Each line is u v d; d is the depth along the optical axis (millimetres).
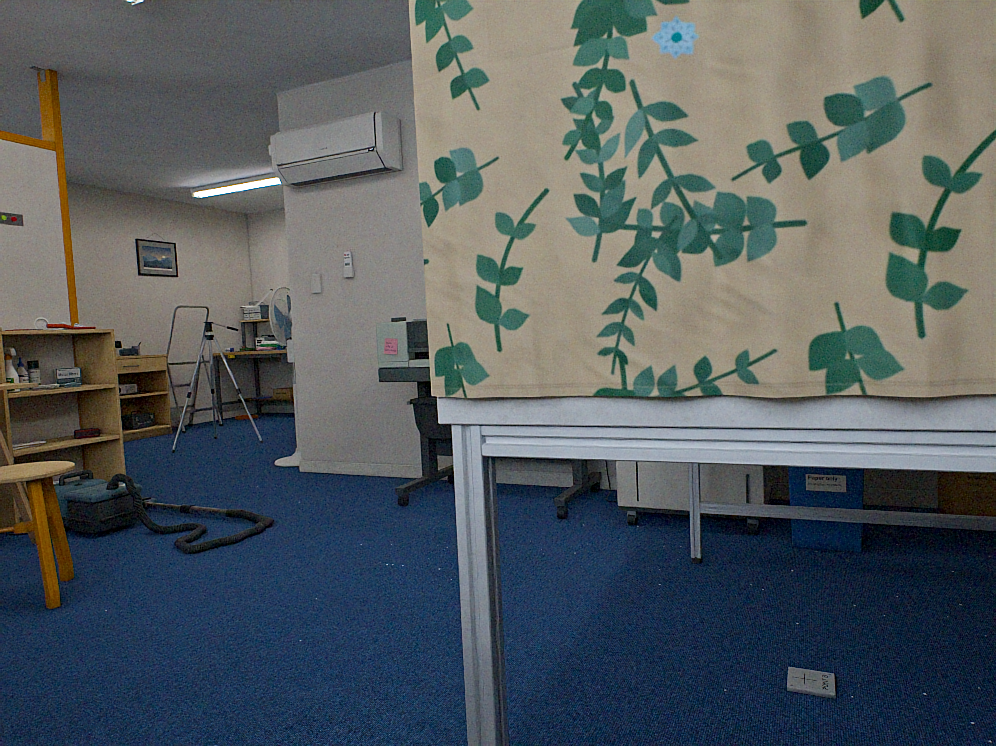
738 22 541
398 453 4057
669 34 565
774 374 540
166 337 7043
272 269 7969
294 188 4230
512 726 1446
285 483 4034
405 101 3847
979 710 1425
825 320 537
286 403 8041
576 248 619
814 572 2238
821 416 562
